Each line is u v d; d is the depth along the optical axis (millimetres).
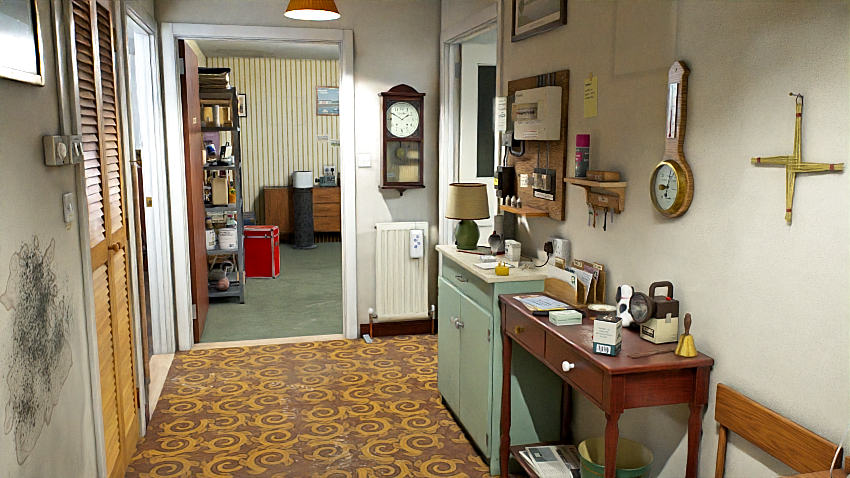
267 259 6703
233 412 3510
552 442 2801
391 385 3892
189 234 4525
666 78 2117
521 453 2654
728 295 1871
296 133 8966
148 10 3950
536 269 2887
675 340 2079
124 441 2860
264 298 5933
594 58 2559
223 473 2880
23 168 1737
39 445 1785
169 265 4370
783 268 1671
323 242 8987
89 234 2392
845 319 1499
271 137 8897
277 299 5898
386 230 4632
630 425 2397
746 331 1806
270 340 4715
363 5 4473
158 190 4269
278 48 7722
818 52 1545
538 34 3051
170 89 4250
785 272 1665
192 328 4544
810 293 1592
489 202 4726
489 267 2891
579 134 2543
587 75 2617
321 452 3072
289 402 3642
